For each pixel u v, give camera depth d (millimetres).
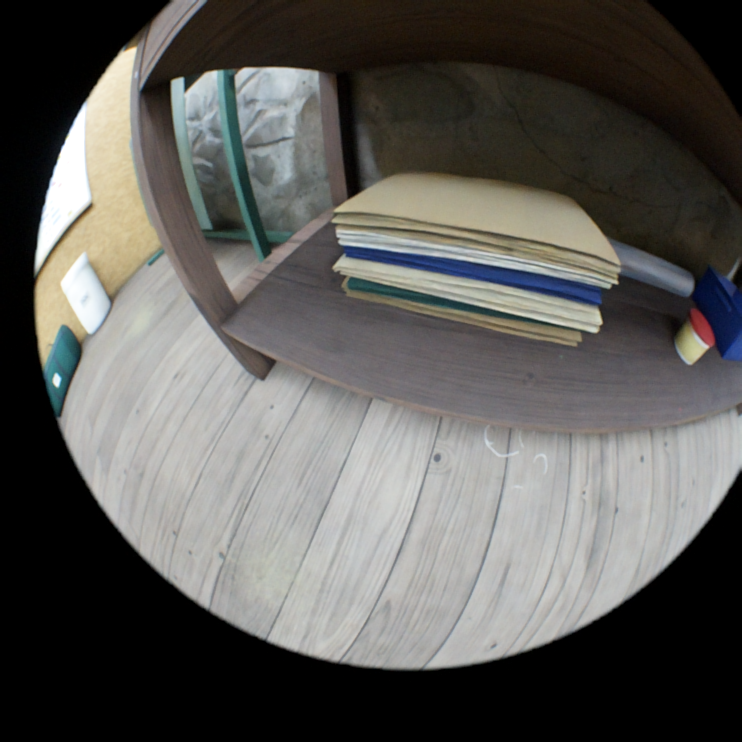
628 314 372
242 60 182
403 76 509
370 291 394
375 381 300
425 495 331
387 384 297
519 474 344
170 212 218
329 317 388
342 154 661
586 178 540
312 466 365
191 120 687
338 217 337
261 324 372
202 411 406
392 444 414
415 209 317
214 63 139
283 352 330
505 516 279
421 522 288
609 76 179
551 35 139
